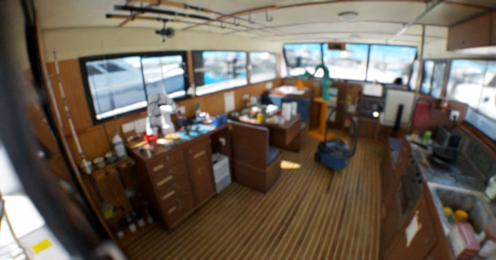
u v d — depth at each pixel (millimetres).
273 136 3297
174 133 1789
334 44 3233
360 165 2546
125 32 1350
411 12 925
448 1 598
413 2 752
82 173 1192
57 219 177
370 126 3168
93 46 1184
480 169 742
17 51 144
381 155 2740
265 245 1440
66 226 187
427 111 1309
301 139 3059
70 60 1062
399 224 1054
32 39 488
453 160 896
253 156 2037
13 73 142
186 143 1573
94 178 1129
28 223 578
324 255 1287
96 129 1328
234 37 2598
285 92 3583
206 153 1831
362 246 1302
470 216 608
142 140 1584
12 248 427
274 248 1405
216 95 2590
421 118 1336
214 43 2348
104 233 870
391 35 1915
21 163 140
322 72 4112
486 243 327
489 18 495
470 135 919
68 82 1081
